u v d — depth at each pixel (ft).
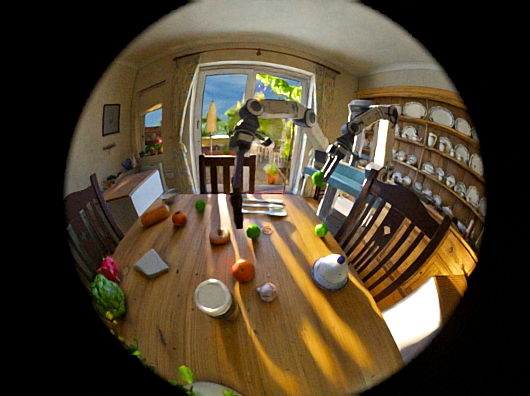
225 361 0.307
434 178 1.845
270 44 3.260
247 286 0.990
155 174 3.440
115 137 2.309
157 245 1.094
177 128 4.413
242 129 1.007
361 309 0.719
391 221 1.072
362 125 1.179
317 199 8.157
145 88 2.552
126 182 2.297
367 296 0.836
